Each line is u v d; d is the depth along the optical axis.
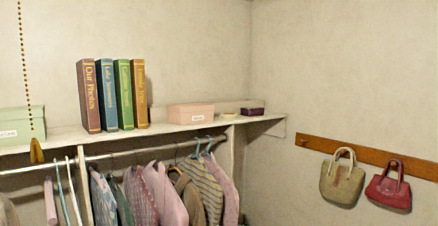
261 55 1.630
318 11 1.248
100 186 0.960
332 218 1.364
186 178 1.135
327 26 1.223
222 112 1.454
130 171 1.153
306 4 1.297
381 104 1.070
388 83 1.030
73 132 1.024
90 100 0.942
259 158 1.787
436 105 0.882
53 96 1.131
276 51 1.524
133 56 1.293
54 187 1.217
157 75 1.387
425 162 0.932
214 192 1.161
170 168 1.273
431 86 0.887
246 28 1.649
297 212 1.570
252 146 1.829
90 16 1.138
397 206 0.980
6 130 0.800
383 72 1.040
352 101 1.184
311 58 1.334
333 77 1.247
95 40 1.176
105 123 1.011
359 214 1.227
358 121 1.174
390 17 0.968
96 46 1.185
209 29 1.501
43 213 1.211
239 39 1.638
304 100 1.414
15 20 0.976
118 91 1.025
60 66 1.119
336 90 1.245
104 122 1.024
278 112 1.579
